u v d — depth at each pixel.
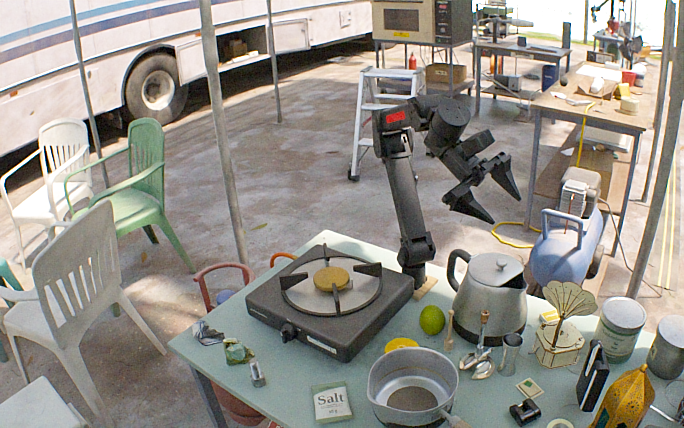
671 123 1.102
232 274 2.611
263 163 3.992
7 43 3.335
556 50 4.489
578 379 0.893
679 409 0.746
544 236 1.835
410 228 1.131
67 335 1.513
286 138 4.502
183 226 3.116
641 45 3.648
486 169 0.887
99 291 1.663
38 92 3.747
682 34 0.980
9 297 1.357
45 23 3.602
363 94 3.434
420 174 3.634
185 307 2.362
